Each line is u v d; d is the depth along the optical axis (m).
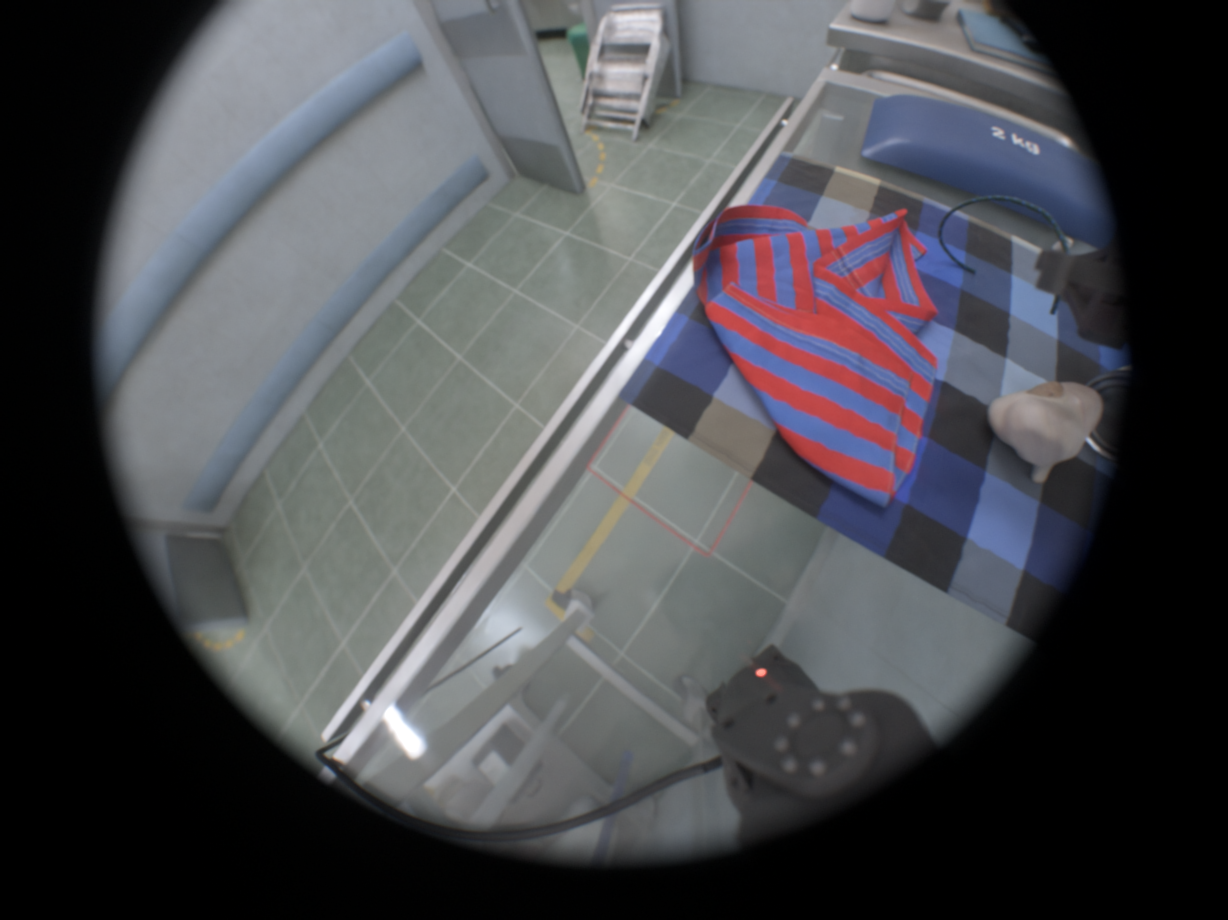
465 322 1.467
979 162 0.231
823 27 1.361
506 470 1.111
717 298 0.240
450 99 1.402
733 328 0.225
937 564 0.147
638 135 1.848
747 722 0.091
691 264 0.285
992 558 0.138
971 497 0.157
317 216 1.184
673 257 0.311
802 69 1.614
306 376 1.418
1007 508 0.147
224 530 1.236
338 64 0.968
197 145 0.730
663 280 0.301
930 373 0.195
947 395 0.187
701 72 2.006
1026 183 0.211
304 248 1.194
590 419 0.241
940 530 0.155
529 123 1.442
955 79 0.354
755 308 0.236
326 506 1.188
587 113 1.954
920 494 0.167
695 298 0.266
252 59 0.741
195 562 0.997
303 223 1.149
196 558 1.016
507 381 1.275
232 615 0.950
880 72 0.399
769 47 1.619
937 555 0.149
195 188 0.779
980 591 0.132
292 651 0.915
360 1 0.898
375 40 1.020
